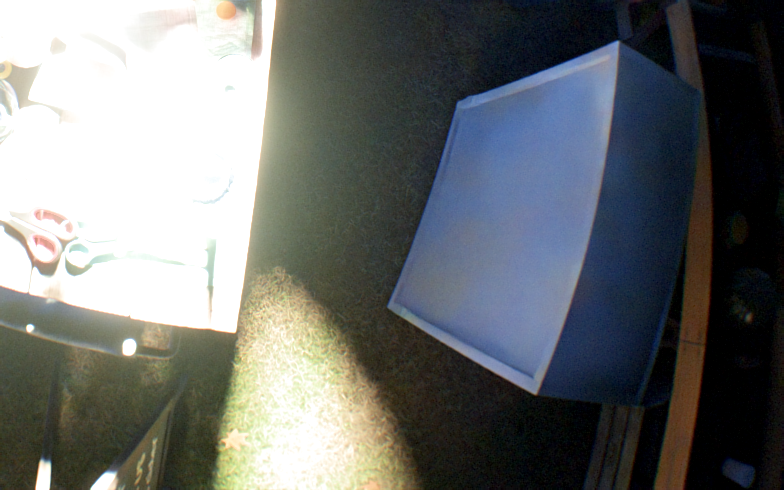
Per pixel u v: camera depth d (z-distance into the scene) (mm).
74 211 575
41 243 556
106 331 582
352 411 1095
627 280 594
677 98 733
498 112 1221
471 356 755
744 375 633
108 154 605
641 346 534
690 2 1095
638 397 489
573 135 841
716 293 768
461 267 1017
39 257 539
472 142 1296
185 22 677
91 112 619
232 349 1184
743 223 770
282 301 1246
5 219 561
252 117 630
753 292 635
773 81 967
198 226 572
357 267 1284
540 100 1031
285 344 1189
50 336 552
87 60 641
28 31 593
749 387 611
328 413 1095
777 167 873
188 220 575
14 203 575
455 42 1571
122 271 546
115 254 554
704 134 914
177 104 631
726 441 551
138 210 578
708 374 665
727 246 793
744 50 1085
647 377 504
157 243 551
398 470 992
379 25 1592
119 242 561
